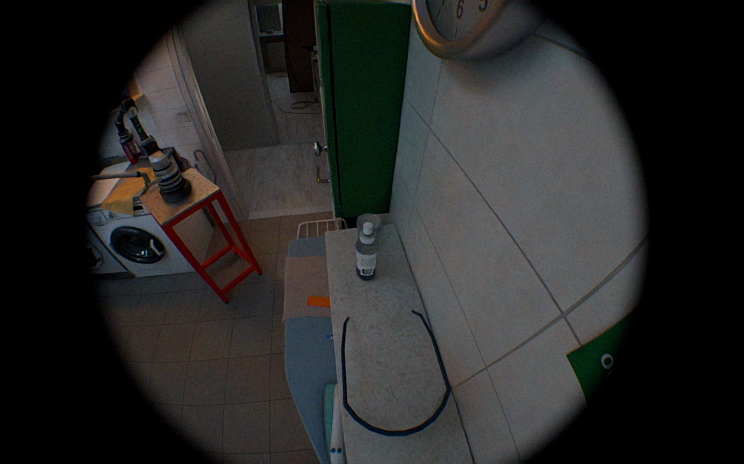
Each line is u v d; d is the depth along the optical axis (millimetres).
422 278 475
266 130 3369
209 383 1479
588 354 139
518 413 218
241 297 1925
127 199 1377
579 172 144
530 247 197
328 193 2838
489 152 236
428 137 374
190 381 1473
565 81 141
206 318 1787
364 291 498
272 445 1272
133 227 1566
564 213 160
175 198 1311
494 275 250
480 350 288
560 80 144
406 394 374
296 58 4705
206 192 1381
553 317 176
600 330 135
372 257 452
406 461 310
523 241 204
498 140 220
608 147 121
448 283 363
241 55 2634
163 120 1640
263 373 1553
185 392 1420
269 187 2889
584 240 146
